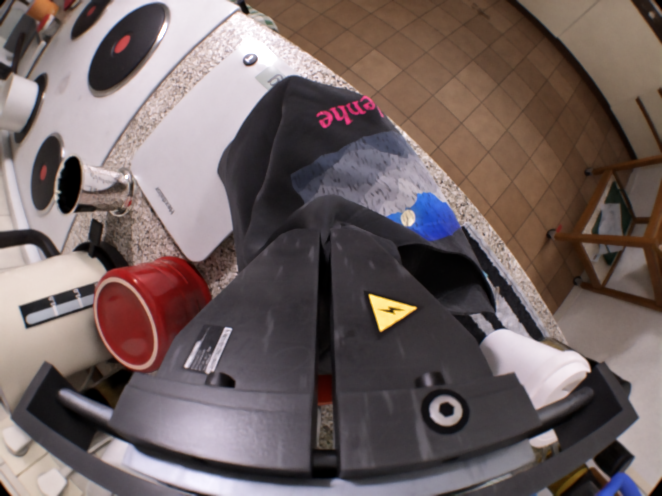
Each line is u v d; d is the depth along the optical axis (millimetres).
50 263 179
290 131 128
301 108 127
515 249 1114
